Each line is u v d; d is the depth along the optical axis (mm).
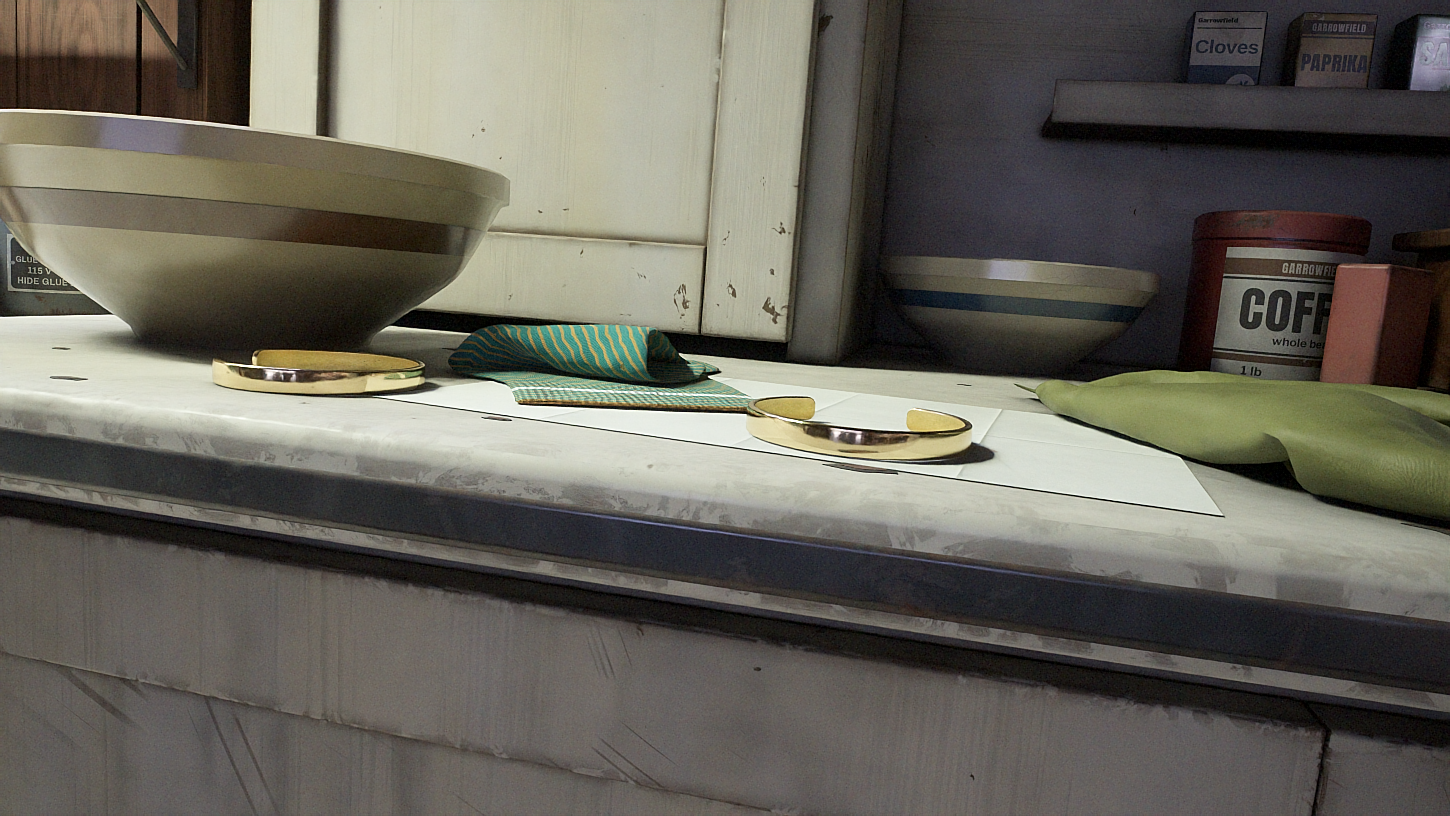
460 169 393
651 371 378
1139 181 766
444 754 299
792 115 521
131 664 316
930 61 794
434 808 302
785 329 534
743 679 265
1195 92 687
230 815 322
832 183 538
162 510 258
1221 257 598
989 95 786
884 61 666
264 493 247
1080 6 762
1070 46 767
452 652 286
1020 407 402
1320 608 190
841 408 348
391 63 581
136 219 340
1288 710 240
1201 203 757
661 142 547
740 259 536
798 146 522
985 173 793
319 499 243
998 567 205
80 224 344
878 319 827
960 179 799
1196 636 196
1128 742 242
